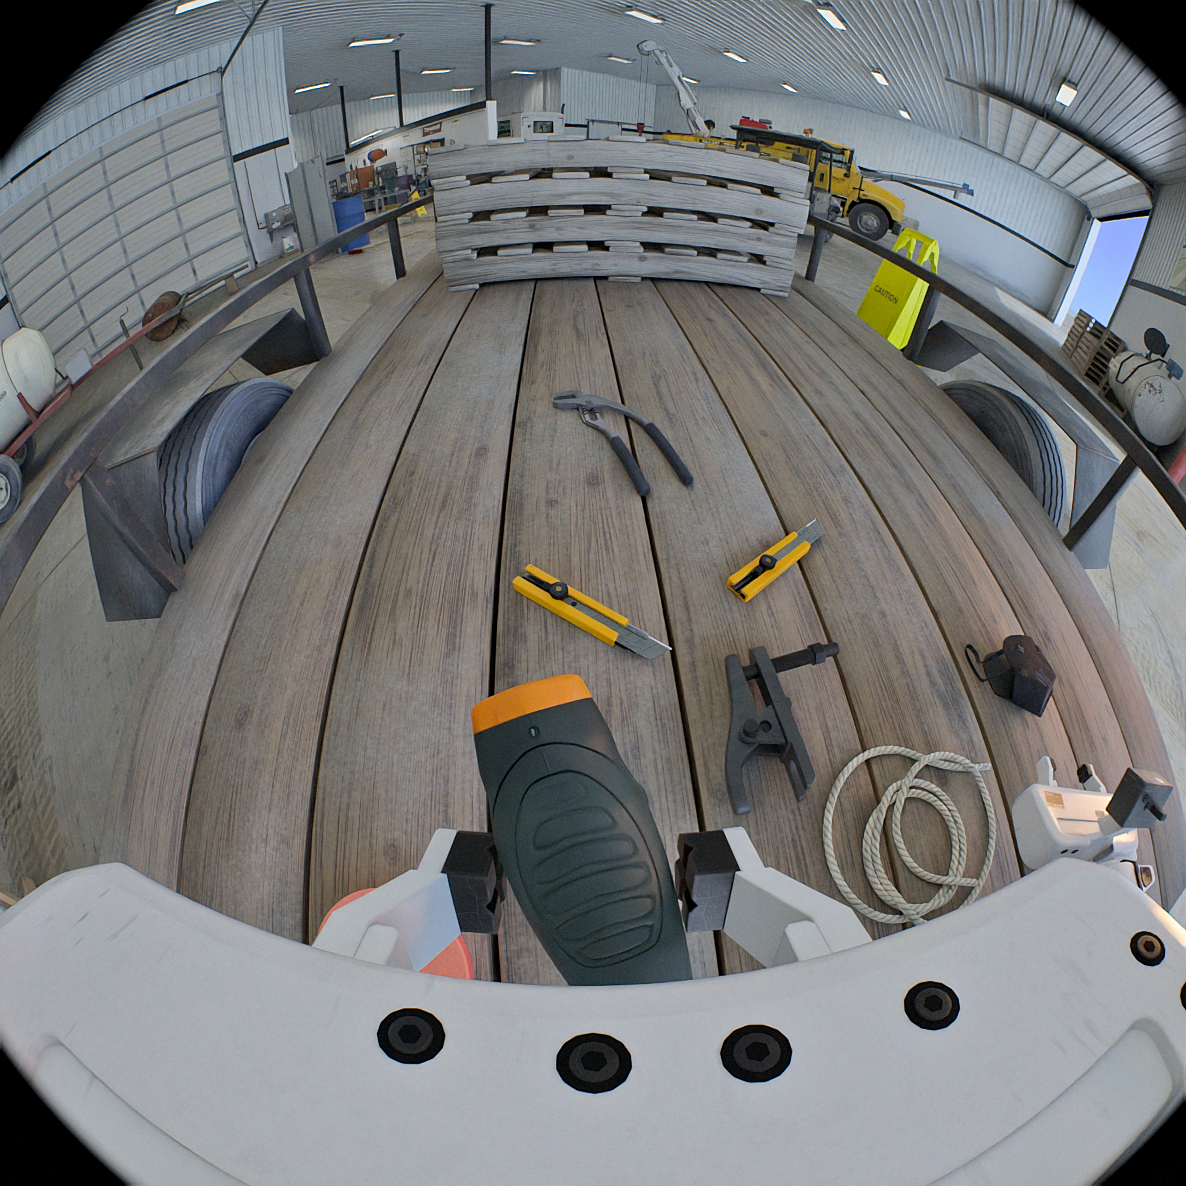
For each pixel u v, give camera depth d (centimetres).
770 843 37.9
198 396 55.0
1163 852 27.8
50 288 201.7
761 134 460.4
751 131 448.6
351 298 298.2
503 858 7.7
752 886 7.3
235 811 35.1
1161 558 162.9
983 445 85.3
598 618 50.3
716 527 60.9
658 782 41.3
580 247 116.5
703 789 41.0
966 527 65.7
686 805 40.0
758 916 7.1
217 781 36.6
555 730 8.0
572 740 8.1
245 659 45.9
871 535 62.2
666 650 48.3
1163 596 140.2
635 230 113.2
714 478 67.0
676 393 81.9
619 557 57.0
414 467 67.0
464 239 109.0
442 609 51.8
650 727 44.5
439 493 63.4
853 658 49.9
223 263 501.2
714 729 44.6
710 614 52.7
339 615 50.5
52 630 99.9
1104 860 22.1
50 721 77.9
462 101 1224.3
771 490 66.5
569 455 68.7
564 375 84.5
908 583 57.1
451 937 7.4
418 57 617.9
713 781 41.5
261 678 44.7
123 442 49.2
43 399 164.5
